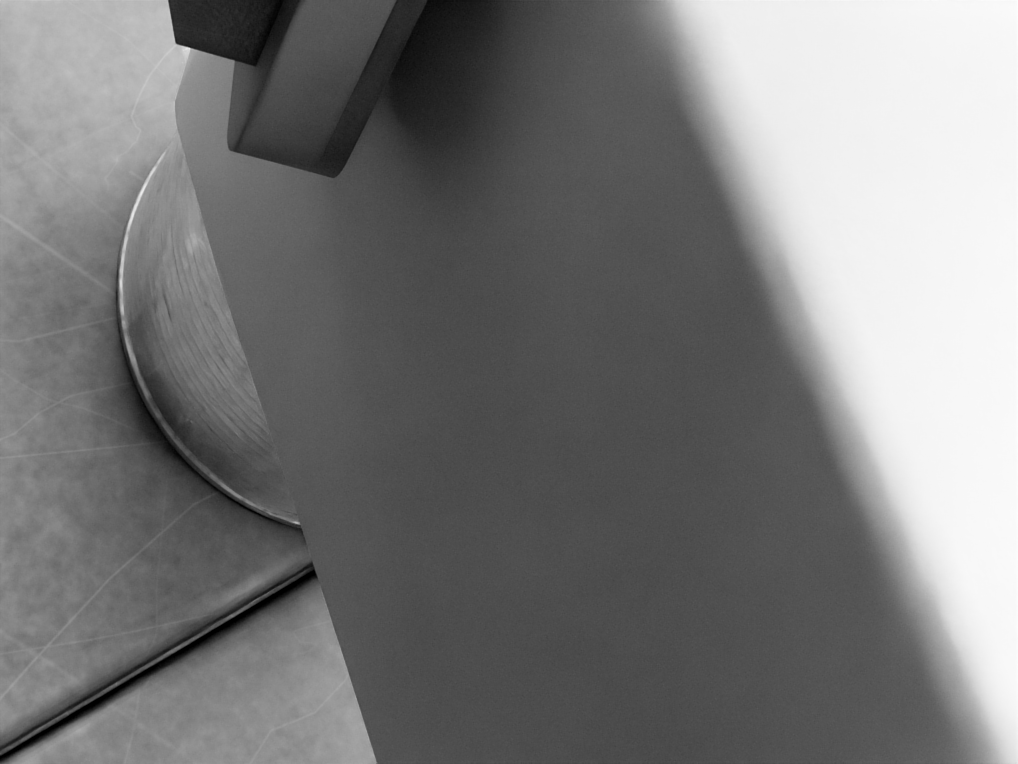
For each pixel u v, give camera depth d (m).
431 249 0.129
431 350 0.130
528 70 0.117
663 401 0.108
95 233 0.319
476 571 0.128
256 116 0.122
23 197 0.316
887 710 0.095
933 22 0.112
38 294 0.314
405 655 0.137
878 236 0.102
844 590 0.097
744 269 0.101
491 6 0.119
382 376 0.136
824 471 0.097
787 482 0.100
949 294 0.102
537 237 0.118
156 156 0.324
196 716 0.311
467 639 0.130
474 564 0.128
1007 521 0.096
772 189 0.101
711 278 0.104
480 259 0.123
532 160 0.117
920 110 0.108
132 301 0.306
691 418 0.106
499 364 0.123
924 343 0.099
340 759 0.317
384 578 0.139
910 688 0.094
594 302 0.113
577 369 0.115
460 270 0.126
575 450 0.116
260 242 0.151
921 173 0.106
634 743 0.114
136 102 0.325
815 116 0.104
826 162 0.103
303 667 0.318
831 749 0.099
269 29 0.122
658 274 0.107
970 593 0.093
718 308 0.103
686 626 0.108
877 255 0.101
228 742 0.312
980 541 0.094
